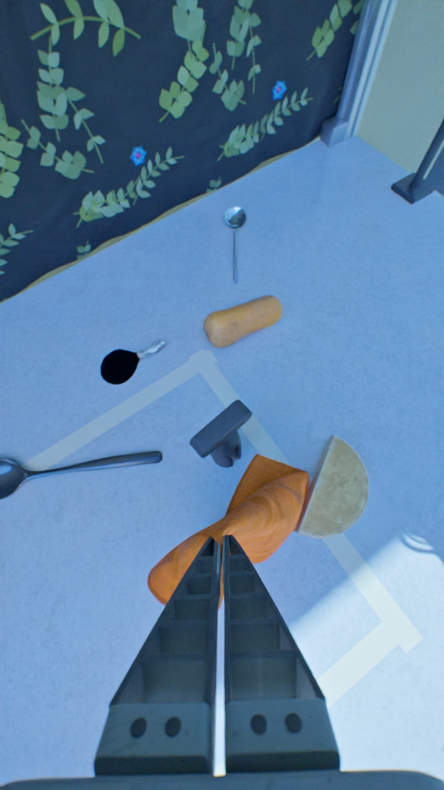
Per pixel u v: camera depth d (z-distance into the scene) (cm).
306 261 56.1
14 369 51.3
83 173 48.4
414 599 37.2
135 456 43.6
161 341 50.5
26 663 36.9
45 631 38.0
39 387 49.9
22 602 39.2
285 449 44.4
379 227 58.1
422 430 44.4
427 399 45.9
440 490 41.4
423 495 41.3
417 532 39.8
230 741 7.9
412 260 55.0
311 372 48.4
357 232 57.9
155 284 56.0
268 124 59.9
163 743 7.9
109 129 45.5
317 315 52.0
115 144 47.5
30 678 36.3
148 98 45.6
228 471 43.7
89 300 55.5
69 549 41.2
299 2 46.0
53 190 47.7
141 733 8.0
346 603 37.5
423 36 71.8
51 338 53.1
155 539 41.1
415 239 56.7
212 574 14.5
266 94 54.9
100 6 35.4
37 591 39.6
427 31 71.3
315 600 37.8
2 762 33.7
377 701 34.0
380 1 48.2
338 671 35.1
